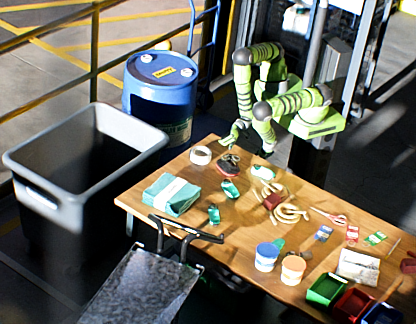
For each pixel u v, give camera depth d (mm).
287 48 6856
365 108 6482
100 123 4902
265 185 4064
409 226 5338
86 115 4796
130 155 4870
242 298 4083
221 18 6389
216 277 4078
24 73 8521
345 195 5535
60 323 323
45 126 7788
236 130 4228
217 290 4175
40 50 8942
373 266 3705
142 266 3489
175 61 5318
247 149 5850
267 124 4011
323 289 3557
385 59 7191
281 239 3755
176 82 5105
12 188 5150
